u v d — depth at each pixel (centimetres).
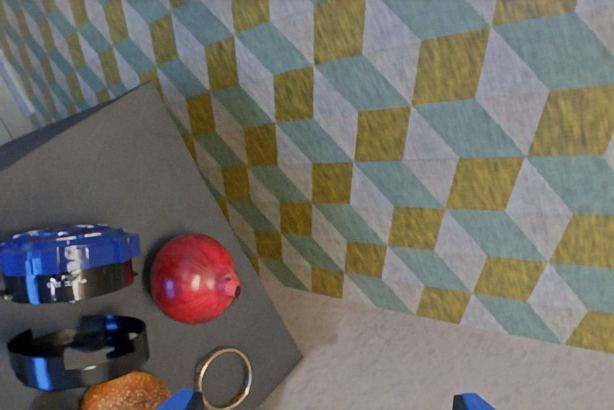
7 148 71.0
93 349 37.5
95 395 39.2
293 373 56.7
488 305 47.9
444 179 42.6
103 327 40.2
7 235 36.1
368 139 45.7
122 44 64.1
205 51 53.6
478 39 33.2
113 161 42.0
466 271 47.3
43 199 38.0
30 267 29.6
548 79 31.5
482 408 10.7
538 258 40.6
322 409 50.2
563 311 41.9
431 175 43.3
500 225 41.4
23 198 36.9
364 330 58.2
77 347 38.0
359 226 54.0
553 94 31.9
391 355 52.9
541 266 40.9
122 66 67.5
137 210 43.7
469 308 50.1
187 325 47.4
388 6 36.2
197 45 53.8
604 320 39.4
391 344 54.4
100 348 37.8
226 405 49.9
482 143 38.0
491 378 44.7
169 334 46.1
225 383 50.5
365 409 47.9
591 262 37.2
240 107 55.4
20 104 107.5
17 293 30.5
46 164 38.1
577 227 36.4
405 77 39.1
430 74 37.4
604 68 28.5
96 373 31.1
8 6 83.4
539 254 40.3
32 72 93.4
